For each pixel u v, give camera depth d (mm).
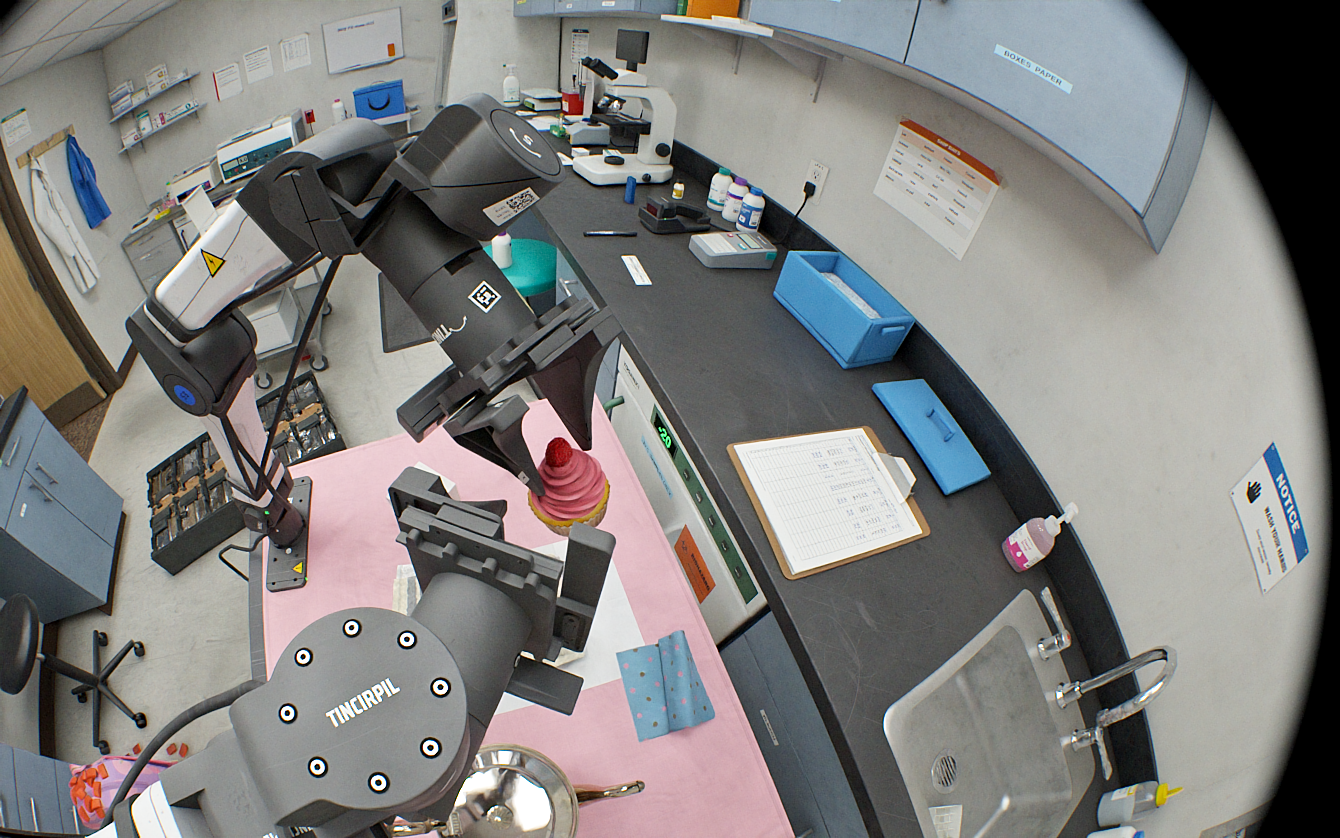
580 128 1427
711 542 764
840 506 625
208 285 232
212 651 1282
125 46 833
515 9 1496
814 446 684
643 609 614
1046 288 463
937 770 558
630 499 706
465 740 117
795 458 668
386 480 704
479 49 1744
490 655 192
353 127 181
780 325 867
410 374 2015
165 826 103
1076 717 424
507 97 1972
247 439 414
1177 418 260
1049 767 420
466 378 237
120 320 1959
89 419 1861
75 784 592
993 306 594
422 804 119
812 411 736
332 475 704
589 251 977
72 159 983
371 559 631
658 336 811
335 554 631
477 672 185
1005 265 531
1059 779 392
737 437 691
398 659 116
